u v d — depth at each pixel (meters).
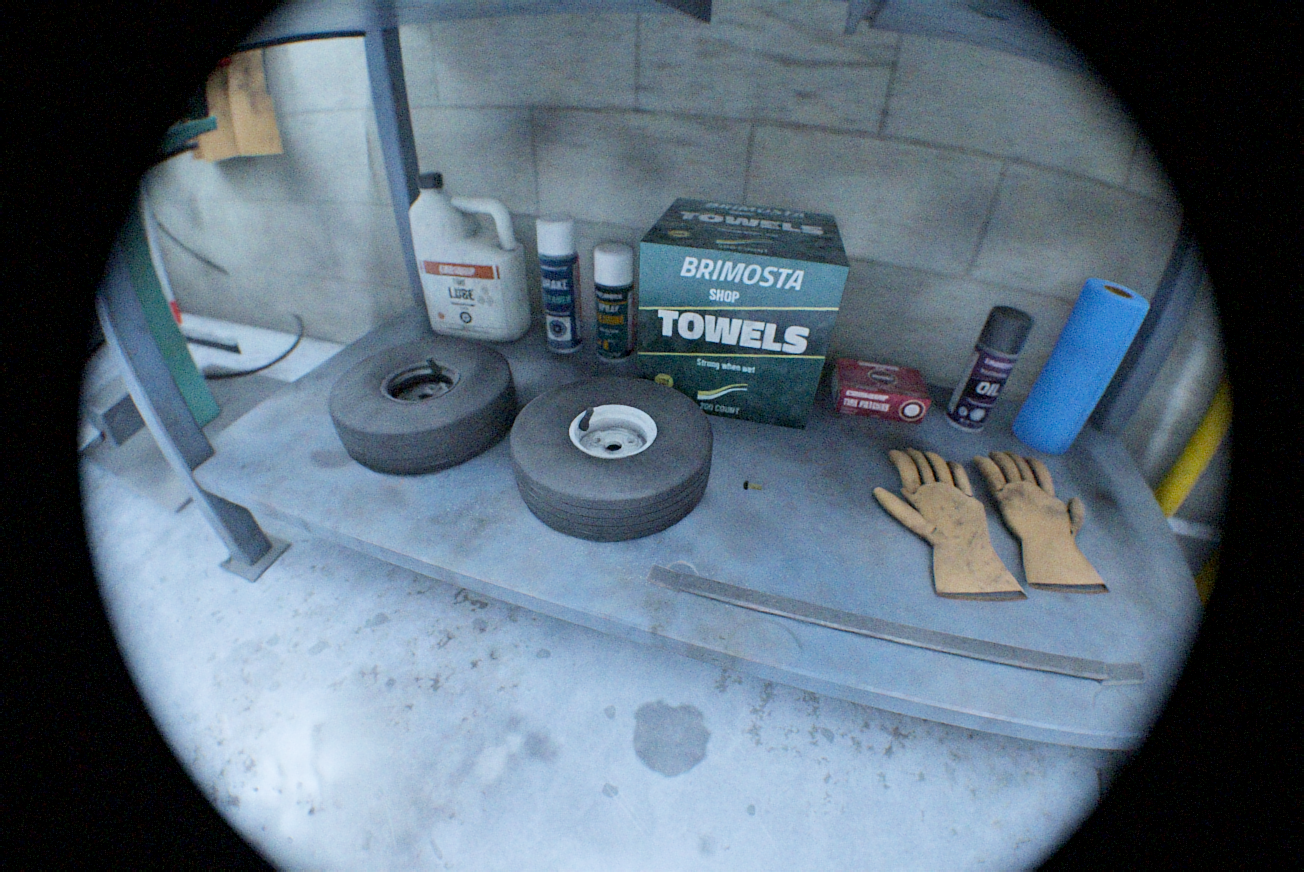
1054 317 0.815
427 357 0.715
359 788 0.535
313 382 0.823
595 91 0.822
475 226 0.879
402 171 0.904
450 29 0.813
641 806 0.547
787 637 0.494
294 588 0.748
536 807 0.540
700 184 0.869
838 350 0.978
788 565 0.565
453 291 0.890
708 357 0.729
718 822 0.536
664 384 0.774
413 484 0.642
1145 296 0.739
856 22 0.436
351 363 0.875
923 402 0.769
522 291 0.931
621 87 0.807
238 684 0.614
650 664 0.690
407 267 1.035
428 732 0.598
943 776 0.573
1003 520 0.631
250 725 0.573
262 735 0.566
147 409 0.564
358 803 0.522
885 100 0.711
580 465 0.559
